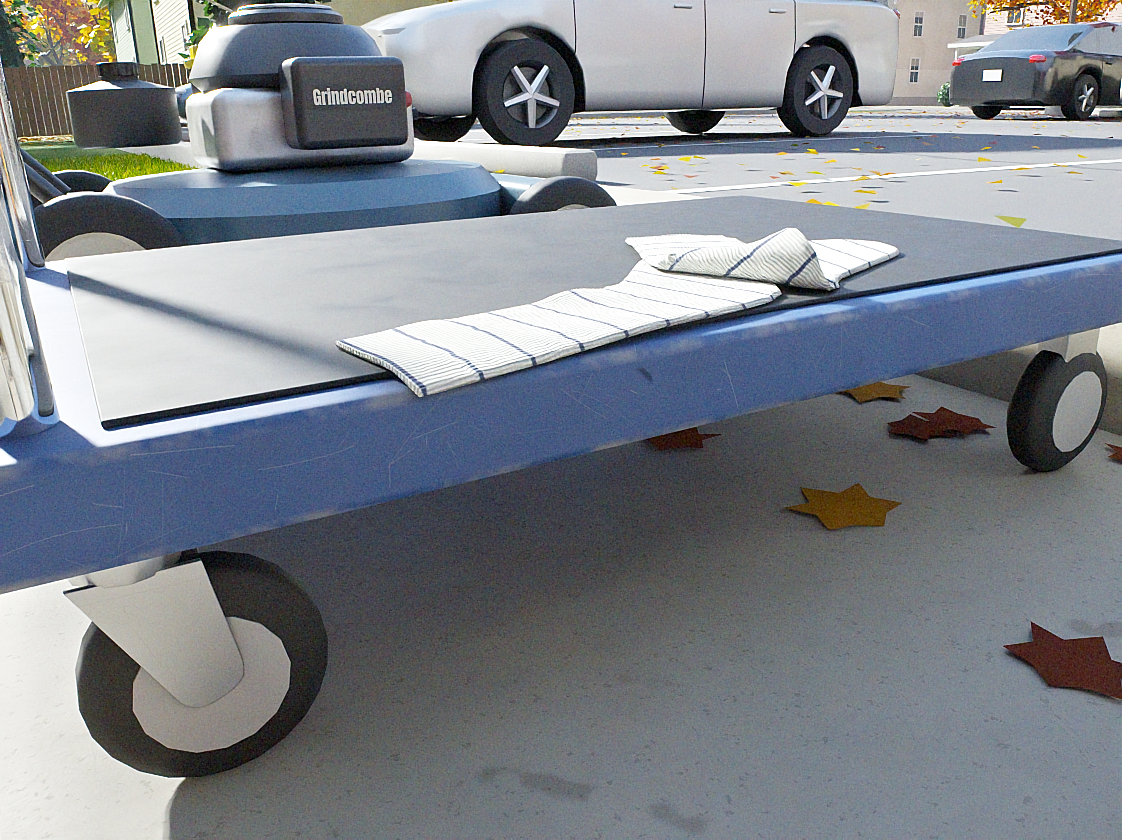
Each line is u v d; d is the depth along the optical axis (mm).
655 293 457
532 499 631
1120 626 460
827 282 461
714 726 396
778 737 388
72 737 395
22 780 369
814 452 703
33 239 617
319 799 358
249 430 305
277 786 365
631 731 394
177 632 333
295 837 339
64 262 656
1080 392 624
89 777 371
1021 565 524
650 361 386
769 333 418
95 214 858
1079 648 440
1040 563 526
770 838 334
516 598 504
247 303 477
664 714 405
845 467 673
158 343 398
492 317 413
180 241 908
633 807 351
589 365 371
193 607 333
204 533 307
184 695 341
